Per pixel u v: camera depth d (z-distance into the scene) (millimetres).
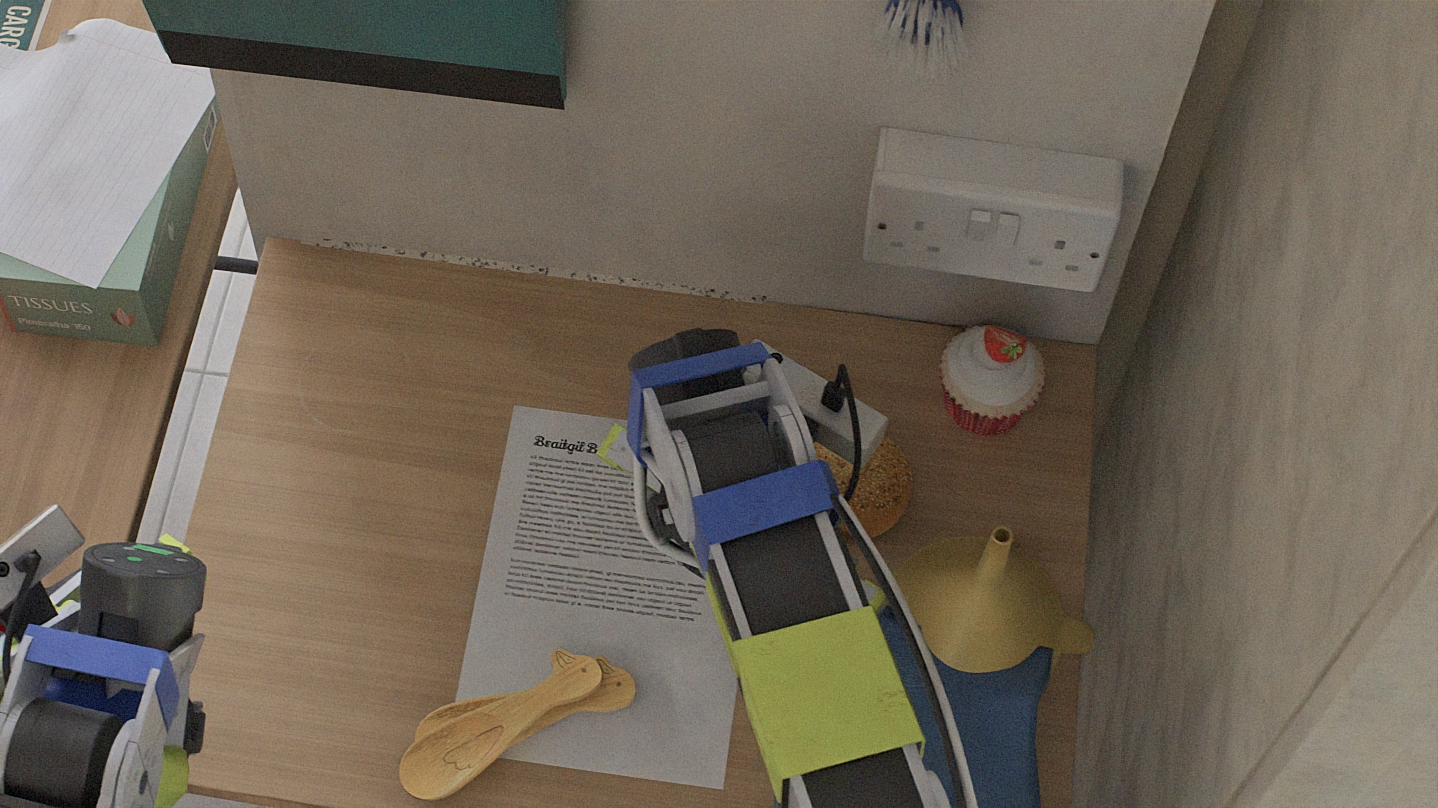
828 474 1063
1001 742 1276
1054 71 1209
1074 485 1391
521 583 1341
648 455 1131
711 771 1285
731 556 1042
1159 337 1437
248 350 1416
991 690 1286
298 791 1268
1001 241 1279
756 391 1127
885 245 1307
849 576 1033
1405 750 932
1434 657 829
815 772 974
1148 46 1179
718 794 1278
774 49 1226
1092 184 1259
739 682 1029
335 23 1202
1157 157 1263
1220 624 1118
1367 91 942
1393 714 880
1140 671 1339
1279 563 1002
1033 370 1374
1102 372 1582
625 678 1304
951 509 1379
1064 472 1395
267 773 1272
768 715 987
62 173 1534
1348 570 875
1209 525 1184
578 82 1275
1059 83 1218
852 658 1005
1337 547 899
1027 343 1359
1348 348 924
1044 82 1219
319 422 1392
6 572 1055
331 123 1342
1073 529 1375
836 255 1396
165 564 1044
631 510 1369
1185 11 1150
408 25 1194
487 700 1294
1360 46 963
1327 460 936
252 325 1426
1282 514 1010
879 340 1439
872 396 1417
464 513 1364
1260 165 1166
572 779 1279
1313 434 969
